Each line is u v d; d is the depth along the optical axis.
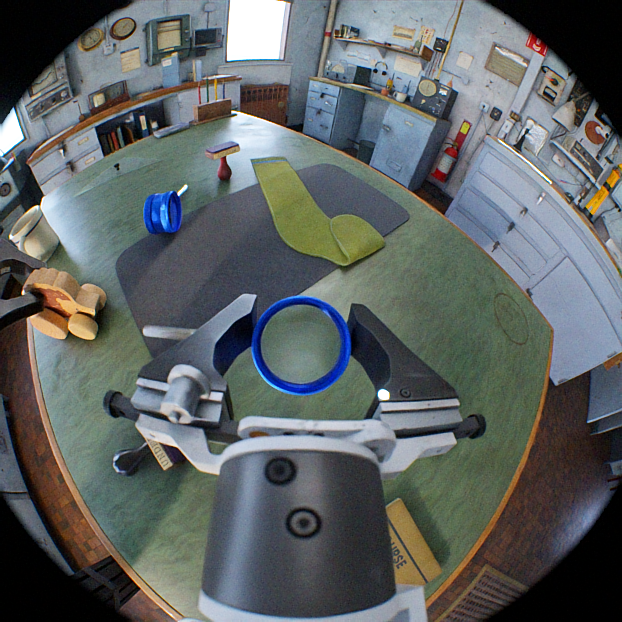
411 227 0.374
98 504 0.119
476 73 0.966
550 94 0.560
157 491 0.148
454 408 0.089
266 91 1.863
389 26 1.062
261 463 0.053
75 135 0.722
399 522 0.155
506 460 0.191
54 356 0.183
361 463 0.057
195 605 0.082
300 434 0.067
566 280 0.837
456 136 1.581
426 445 0.079
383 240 0.329
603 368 1.118
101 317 0.223
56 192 0.358
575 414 1.067
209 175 0.388
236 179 0.385
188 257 0.280
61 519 0.410
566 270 0.814
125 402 0.078
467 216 1.235
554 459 0.875
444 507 0.166
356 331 0.141
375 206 0.385
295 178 0.396
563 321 0.944
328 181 0.408
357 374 0.235
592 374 1.269
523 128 1.016
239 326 0.130
